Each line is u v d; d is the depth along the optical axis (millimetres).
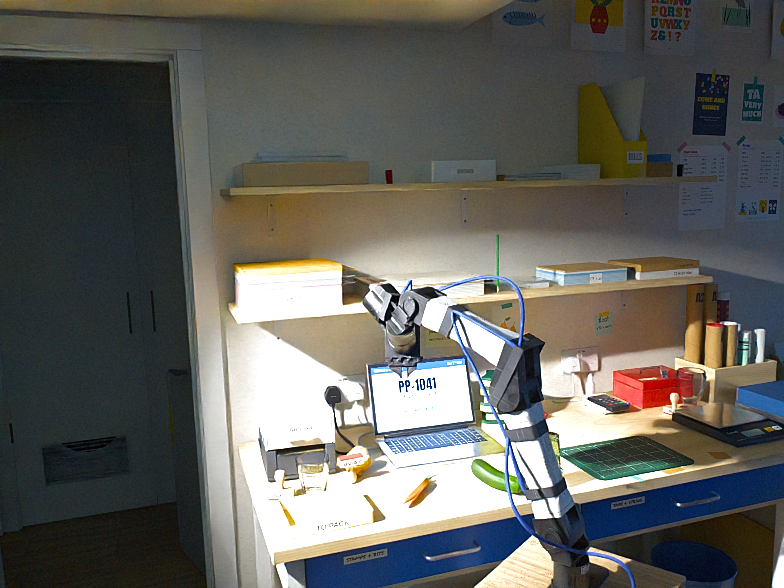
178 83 1824
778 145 2531
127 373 3471
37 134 3198
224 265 1939
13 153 3177
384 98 2025
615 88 2162
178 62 1815
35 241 3255
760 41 2441
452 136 2110
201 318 1923
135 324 3452
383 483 1701
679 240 2443
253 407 2021
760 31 2435
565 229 2285
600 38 2216
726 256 2522
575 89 2227
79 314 3361
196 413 1995
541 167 2162
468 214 2158
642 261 2238
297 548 1407
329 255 2034
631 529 1727
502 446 1921
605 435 1983
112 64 3231
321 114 1971
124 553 3144
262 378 2018
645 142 2051
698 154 2419
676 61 2338
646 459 1795
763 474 1851
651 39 2280
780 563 1935
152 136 3360
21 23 1687
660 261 2223
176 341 3528
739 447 1866
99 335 3404
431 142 2091
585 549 1215
